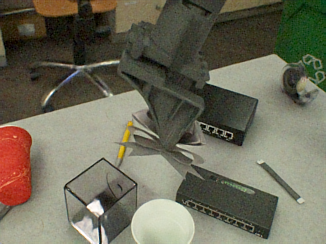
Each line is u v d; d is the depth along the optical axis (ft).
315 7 5.391
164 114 1.453
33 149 2.389
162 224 1.762
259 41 9.287
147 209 1.692
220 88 2.776
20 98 7.085
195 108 1.427
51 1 6.275
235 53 8.792
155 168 2.337
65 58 8.180
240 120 2.522
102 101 2.787
